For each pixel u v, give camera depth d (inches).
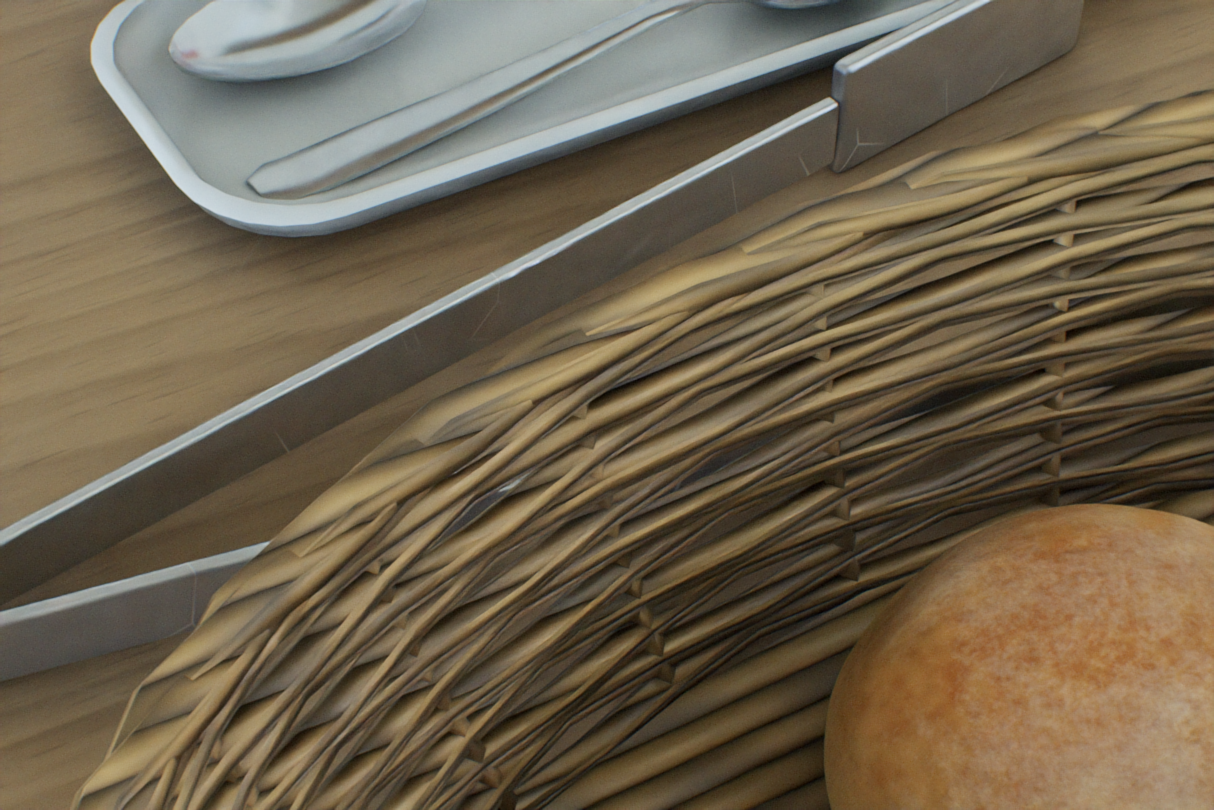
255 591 15.45
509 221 21.29
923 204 17.38
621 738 18.20
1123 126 17.74
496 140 21.48
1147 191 18.14
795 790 18.00
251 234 21.18
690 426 17.55
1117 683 16.17
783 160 21.03
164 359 20.43
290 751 16.07
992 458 18.97
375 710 16.64
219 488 19.56
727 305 17.17
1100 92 22.20
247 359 20.44
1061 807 16.01
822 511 18.52
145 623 18.61
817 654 18.65
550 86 21.89
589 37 21.79
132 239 21.14
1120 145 17.71
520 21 22.33
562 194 21.46
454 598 16.86
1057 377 18.80
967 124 21.97
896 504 18.76
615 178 21.57
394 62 22.03
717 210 20.95
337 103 21.75
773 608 18.62
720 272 16.95
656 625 18.15
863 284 17.67
